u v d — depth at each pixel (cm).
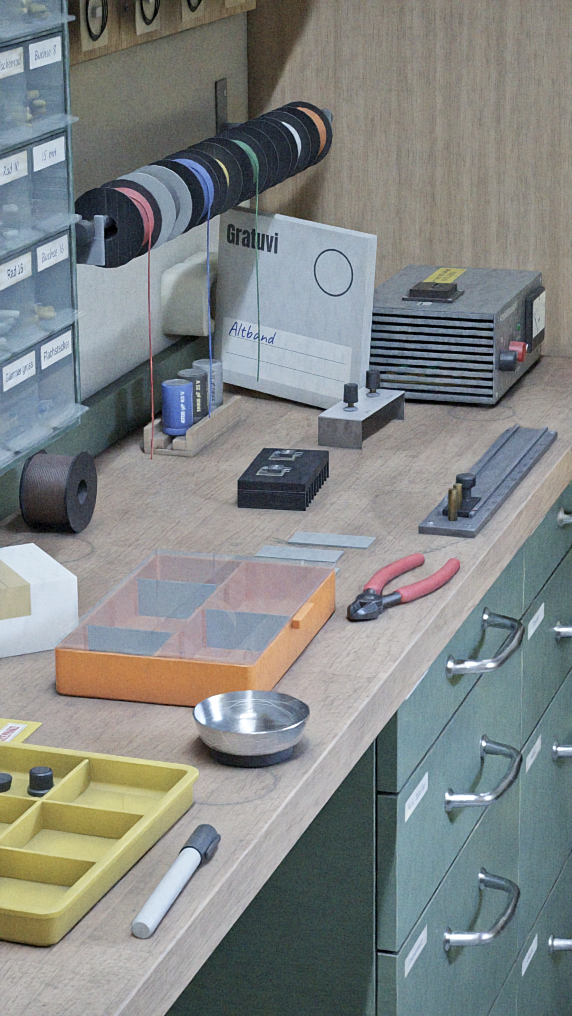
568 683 268.2
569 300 280.8
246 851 157.5
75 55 231.3
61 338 200.6
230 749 169.2
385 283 271.6
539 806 258.3
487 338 273.3
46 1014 137.5
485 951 238.8
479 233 281.8
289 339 260.6
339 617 199.1
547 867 265.1
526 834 253.1
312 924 207.8
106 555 214.9
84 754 166.2
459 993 229.5
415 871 209.9
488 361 276.9
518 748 246.0
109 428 247.8
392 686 188.4
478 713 227.9
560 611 260.8
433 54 277.8
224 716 174.9
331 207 286.2
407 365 265.2
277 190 287.6
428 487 233.4
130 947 145.0
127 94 250.3
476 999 236.7
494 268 282.4
